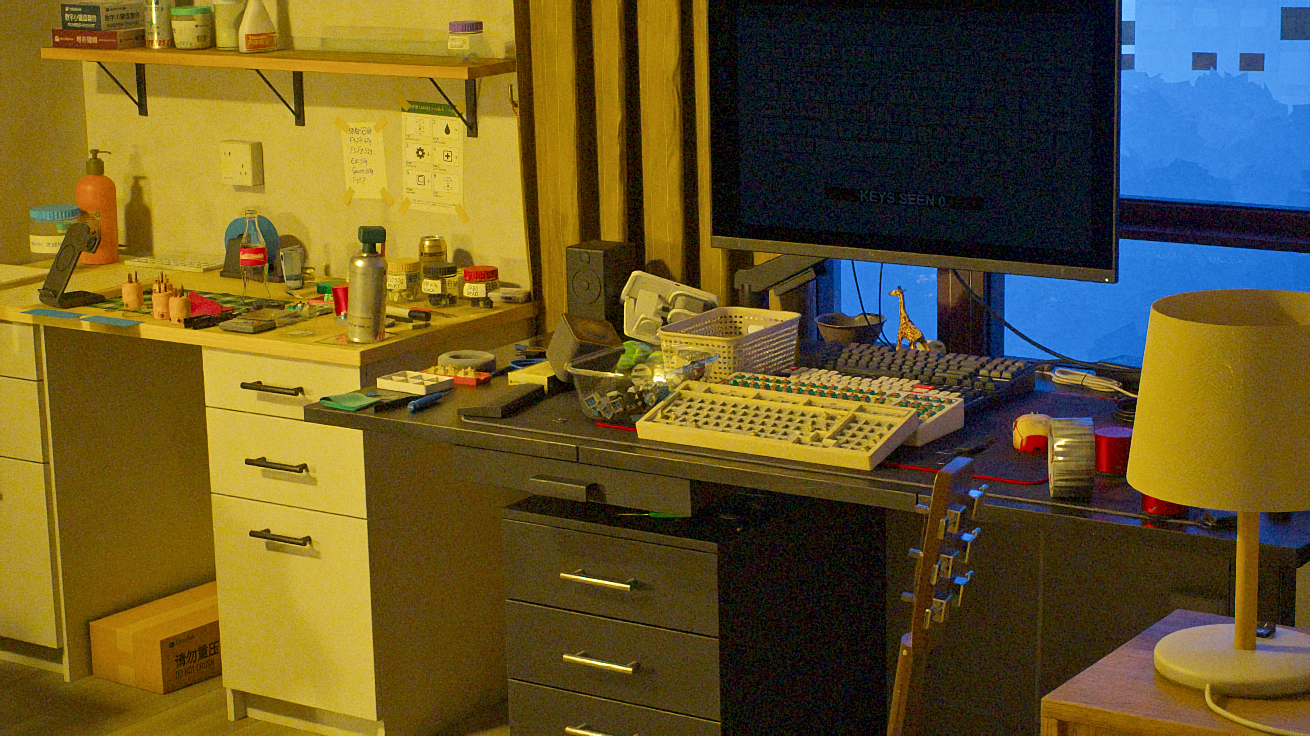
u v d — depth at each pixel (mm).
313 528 4608
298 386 4564
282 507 4641
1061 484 3374
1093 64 3833
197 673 5058
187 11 5157
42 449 4971
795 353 4149
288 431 4598
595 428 3853
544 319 4856
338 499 4561
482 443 3865
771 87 4151
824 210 4139
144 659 5007
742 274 4430
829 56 4081
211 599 5217
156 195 5439
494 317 4754
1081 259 3904
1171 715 2094
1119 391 4021
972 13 3928
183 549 5303
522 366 4302
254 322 4627
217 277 5186
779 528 3975
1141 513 3332
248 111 5249
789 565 4011
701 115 4538
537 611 4051
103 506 5106
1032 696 4486
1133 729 2099
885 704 4316
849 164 4097
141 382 5157
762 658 3972
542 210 4812
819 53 4090
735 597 3889
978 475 3519
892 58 4019
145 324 4731
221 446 4698
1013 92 3914
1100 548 4359
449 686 4773
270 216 5270
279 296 4969
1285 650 2182
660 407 3816
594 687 4016
